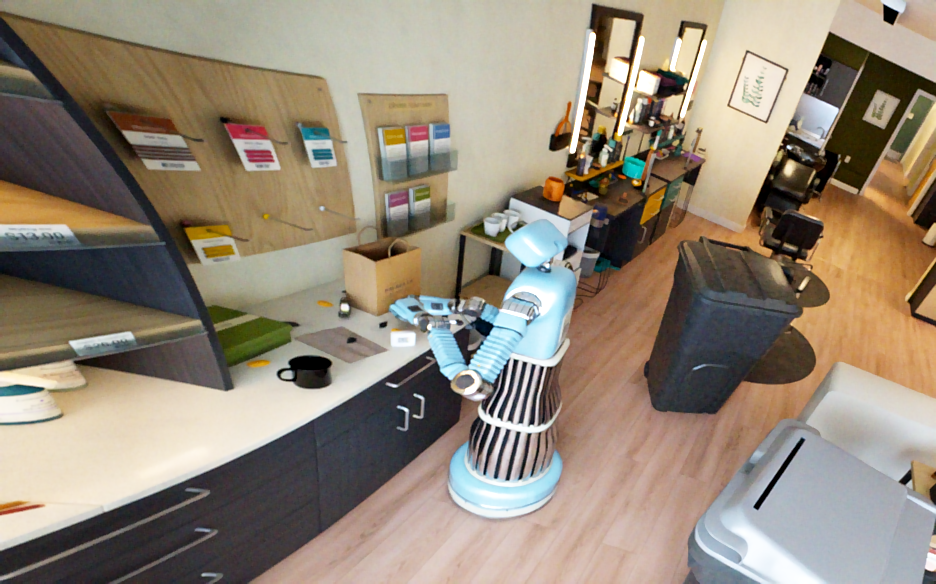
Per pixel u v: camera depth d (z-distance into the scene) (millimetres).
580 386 3605
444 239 2897
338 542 2339
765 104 6035
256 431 1724
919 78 9905
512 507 2586
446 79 2435
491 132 2855
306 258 2189
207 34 1769
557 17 2996
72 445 1606
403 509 2531
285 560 2246
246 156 1834
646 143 5215
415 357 2198
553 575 2536
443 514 2577
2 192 1427
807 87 8768
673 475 3284
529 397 2274
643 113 4493
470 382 1765
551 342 2091
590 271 4679
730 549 1733
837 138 10656
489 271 3427
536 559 2567
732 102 6065
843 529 1911
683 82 4599
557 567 2573
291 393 1858
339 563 2282
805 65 5779
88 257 1549
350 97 2090
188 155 1741
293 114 1938
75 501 1512
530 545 2610
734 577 1731
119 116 1641
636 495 3067
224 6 1786
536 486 2609
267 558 2089
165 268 1541
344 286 2340
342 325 2164
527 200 3207
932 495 2788
